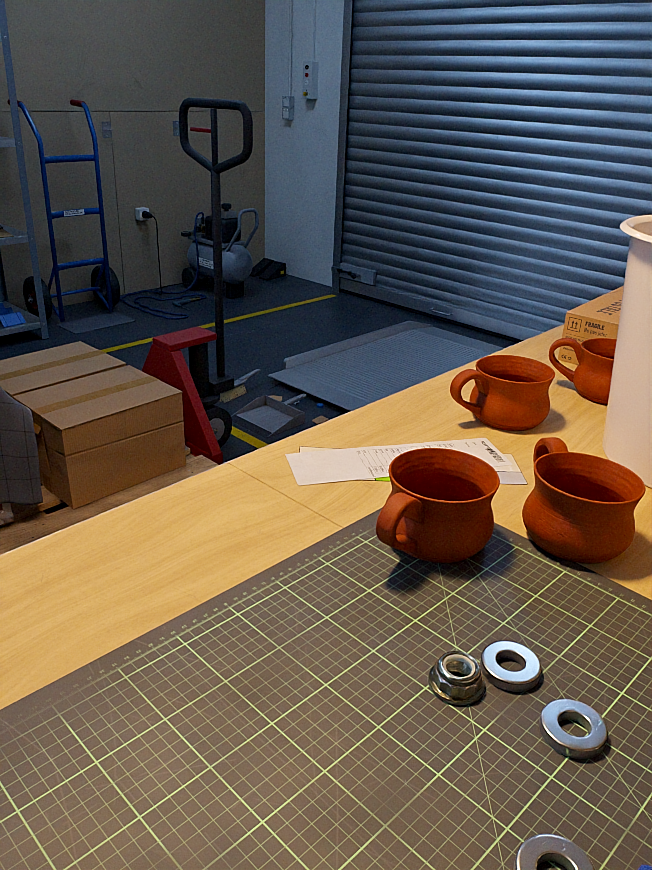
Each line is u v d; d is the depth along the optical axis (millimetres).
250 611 559
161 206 4533
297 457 796
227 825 395
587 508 603
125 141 4202
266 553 633
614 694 494
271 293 4711
